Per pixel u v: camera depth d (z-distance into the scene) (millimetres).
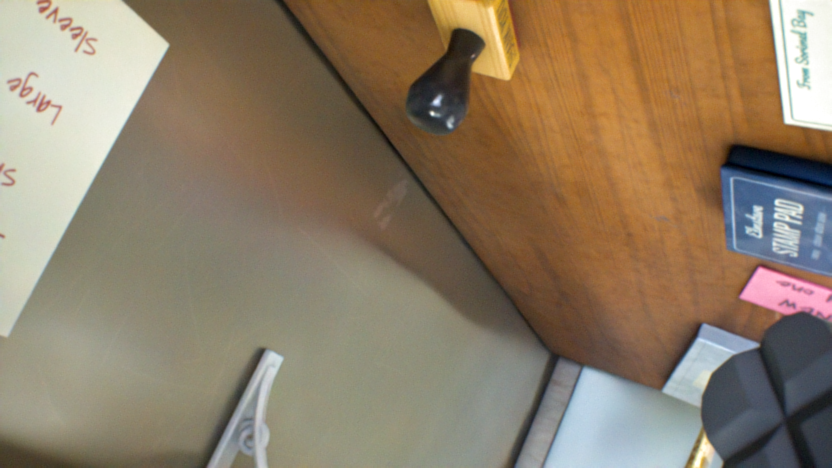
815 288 523
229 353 533
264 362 554
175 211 460
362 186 617
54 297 403
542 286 820
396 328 722
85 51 378
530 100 465
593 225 602
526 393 1081
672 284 645
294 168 542
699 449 561
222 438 540
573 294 797
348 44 501
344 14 466
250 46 477
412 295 732
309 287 592
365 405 710
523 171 566
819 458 68
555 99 450
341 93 564
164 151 441
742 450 78
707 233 525
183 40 432
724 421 80
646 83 395
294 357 598
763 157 399
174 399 498
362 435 719
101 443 455
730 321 666
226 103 472
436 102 362
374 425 734
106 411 452
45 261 389
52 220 387
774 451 74
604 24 365
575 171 528
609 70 399
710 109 390
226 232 501
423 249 727
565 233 645
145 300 457
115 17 388
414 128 581
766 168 396
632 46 371
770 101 362
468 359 880
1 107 349
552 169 541
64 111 377
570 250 678
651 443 1056
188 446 521
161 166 442
